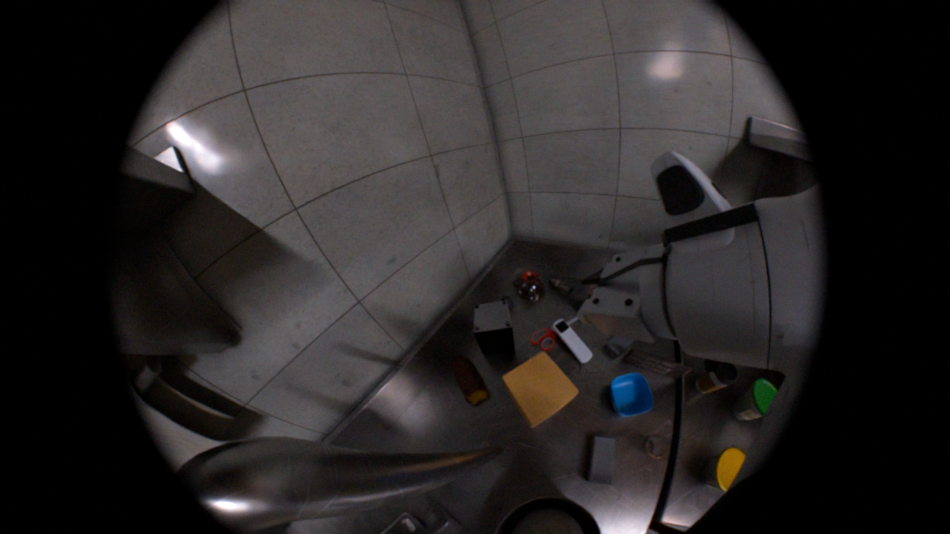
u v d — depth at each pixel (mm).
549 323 538
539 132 454
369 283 318
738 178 156
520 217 696
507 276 745
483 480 235
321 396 248
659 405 230
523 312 605
